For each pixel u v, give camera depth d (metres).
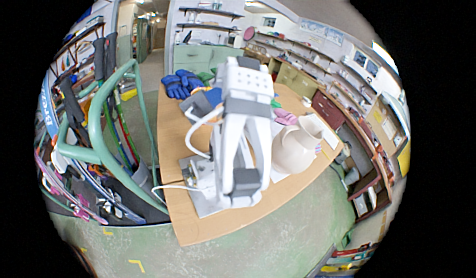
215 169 0.164
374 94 0.638
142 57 3.267
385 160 0.425
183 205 0.249
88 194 0.594
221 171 0.122
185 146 0.360
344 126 1.460
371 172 0.811
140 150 1.130
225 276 0.508
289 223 0.876
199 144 0.374
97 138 0.108
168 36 1.303
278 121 0.518
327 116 1.423
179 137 0.377
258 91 0.117
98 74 0.140
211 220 0.237
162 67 2.941
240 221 0.244
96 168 0.425
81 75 0.710
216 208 0.247
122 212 0.398
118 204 0.369
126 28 1.384
